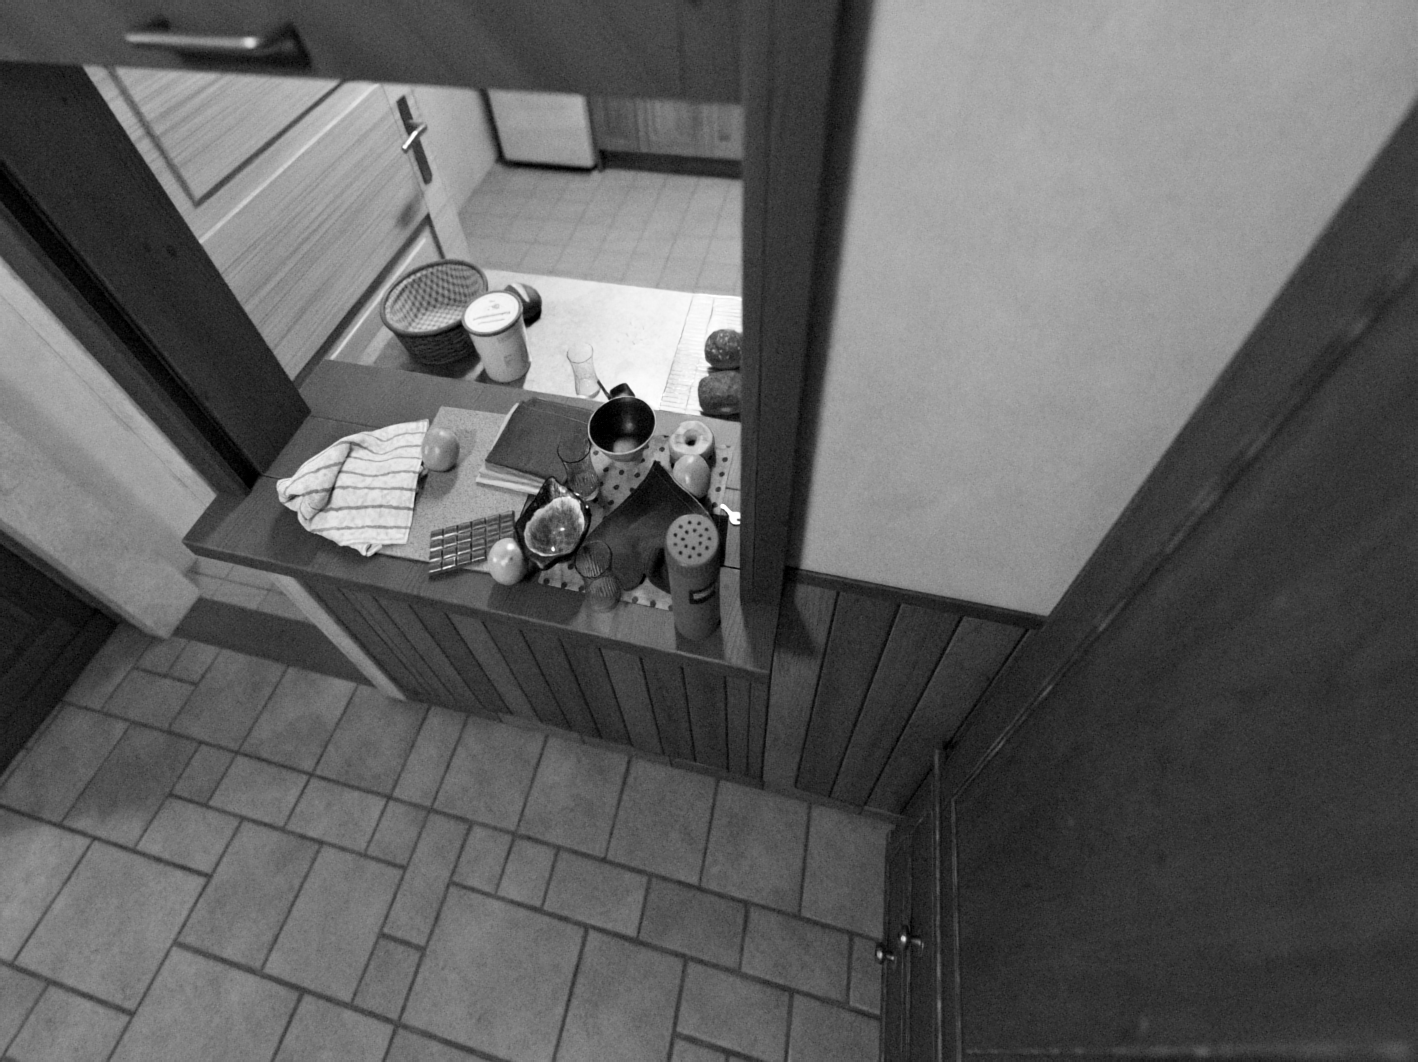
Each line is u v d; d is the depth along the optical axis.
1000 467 0.697
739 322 1.433
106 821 1.749
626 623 0.924
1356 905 0.307
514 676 1.548
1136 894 0.486
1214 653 0.432
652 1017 1.448
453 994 1.490
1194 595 0.462
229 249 1.221
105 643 2.067
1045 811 0.664
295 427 1.178
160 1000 1.510
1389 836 0.295
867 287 0.581
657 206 3.438
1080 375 0.593
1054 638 0.694
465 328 1.261
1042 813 0.670
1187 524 0.483
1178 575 0.485
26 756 1.864
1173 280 0.511
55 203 0.777
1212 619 0.439
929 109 0.466
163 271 0.912
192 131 1.129
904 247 0.545
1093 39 0.415
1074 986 0.560
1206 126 0.433
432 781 1.769
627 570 0.970
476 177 3.629
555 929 1.555
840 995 1.455
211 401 1.009
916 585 0.891
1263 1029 0.352
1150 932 0.463
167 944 1.575
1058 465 0.676
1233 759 0.401
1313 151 0.429
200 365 0.984
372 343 1.452
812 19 0.403
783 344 0.589
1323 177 0.438
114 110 1.012
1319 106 0.411
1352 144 0.421
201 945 1.571
